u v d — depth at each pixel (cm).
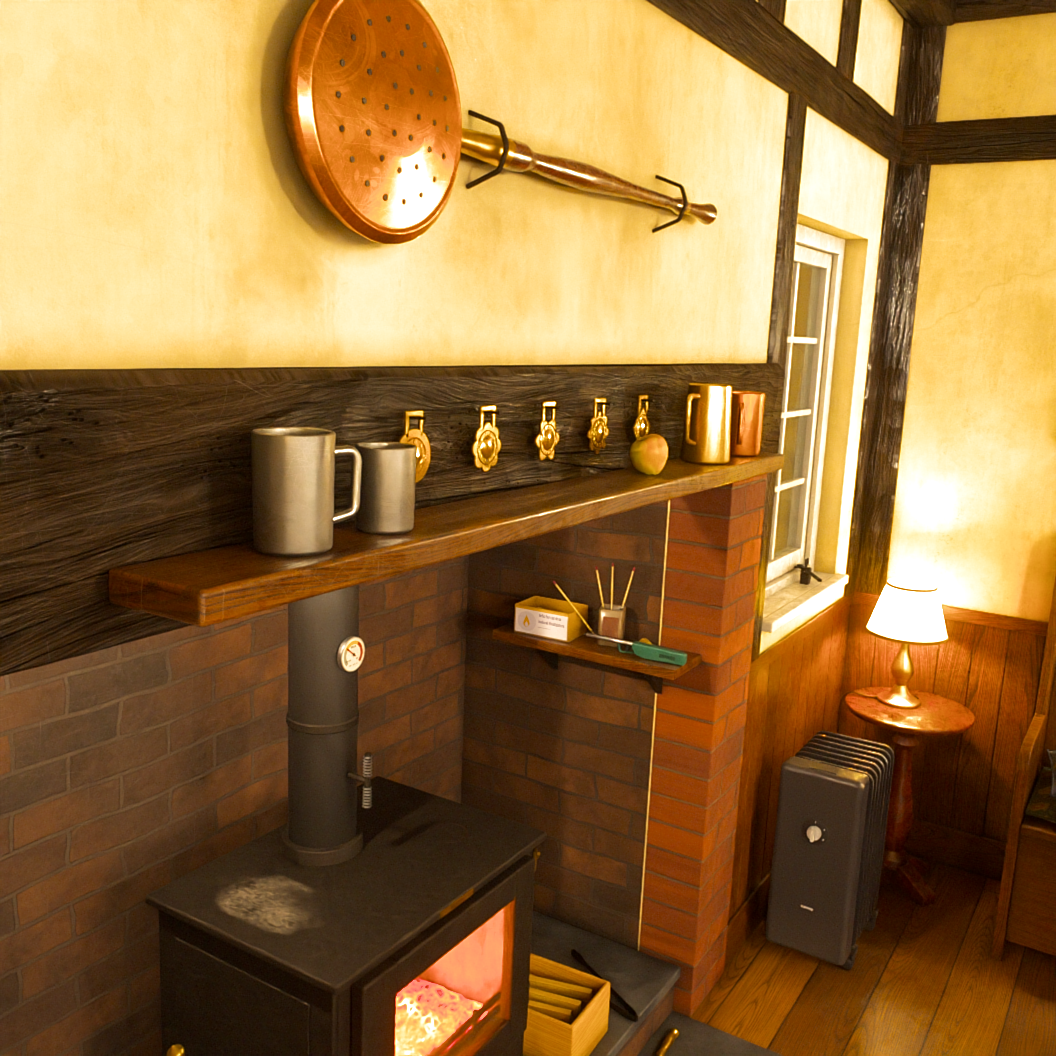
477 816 219.1
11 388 89.7
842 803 281.7
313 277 123.9
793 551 334.2
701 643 258.9
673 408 209.1
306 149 113.0
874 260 334.8
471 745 302.6
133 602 97.3
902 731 321.9
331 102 113.7
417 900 186.1
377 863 198.2
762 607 281.7
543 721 287.9
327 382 122.3
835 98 275.1
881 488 356.7
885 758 300.9
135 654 201.0
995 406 335.2
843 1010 281.6
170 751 211.6
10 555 91.6
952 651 352.7
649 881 276.3
